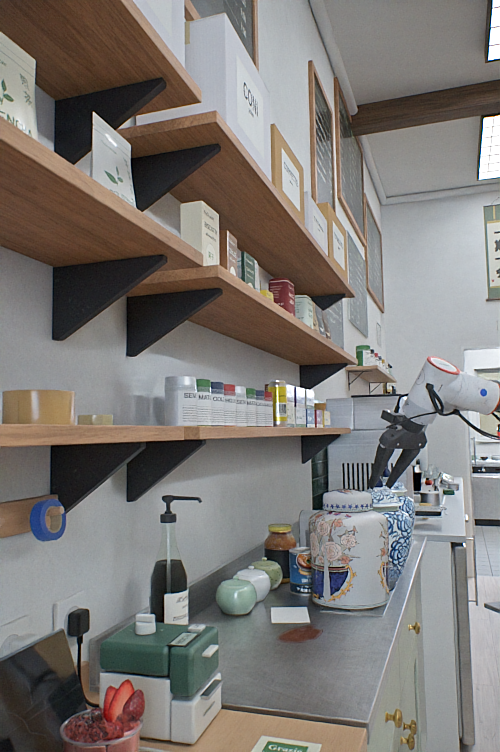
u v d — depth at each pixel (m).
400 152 5.146
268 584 1.644
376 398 2.829
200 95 1.101
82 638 1.048
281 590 1.750
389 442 1.441
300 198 1.857
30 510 0.956
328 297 2.679
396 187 5.886
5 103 0.741
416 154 5.189
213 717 0.956
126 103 1.041
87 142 1.060
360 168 4.778
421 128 4.742
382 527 1.567
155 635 0.961
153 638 0.947
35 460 1.000
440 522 2.978
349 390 3.894
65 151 1.073
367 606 1.523
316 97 3.254
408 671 1.711
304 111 3.037
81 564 1.107
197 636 0.950
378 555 1.549
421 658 2.563
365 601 1.524
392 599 1.637
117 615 1.213
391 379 4.558
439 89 4.203
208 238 1.309
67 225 0.853
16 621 0.926
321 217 2.157
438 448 5.835
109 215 0.817
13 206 0.780
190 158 1.276
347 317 3.983
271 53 2.498
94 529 1.151
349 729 0.928
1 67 0.755
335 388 3.483
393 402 2.803
